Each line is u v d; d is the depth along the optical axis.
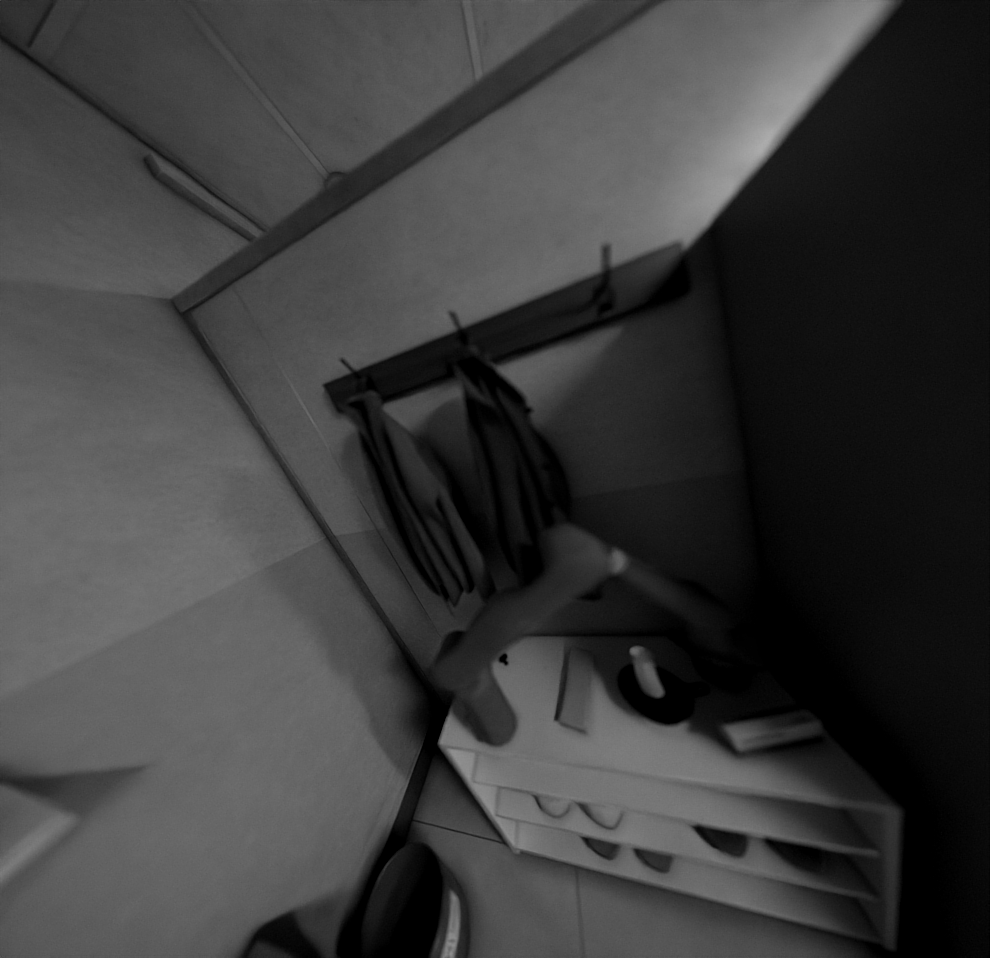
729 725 0.437
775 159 0.297
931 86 0.193
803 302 0.320
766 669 0.555
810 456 0.378
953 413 0.236
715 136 0.372
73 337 0.491
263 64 0.647
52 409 0.443
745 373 0.436
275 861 0.507
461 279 0.506
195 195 0.784
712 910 0.544
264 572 0.652
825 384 0.327
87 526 0.436
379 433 0.553
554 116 0.400
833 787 0.380
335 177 0.909
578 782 0.555
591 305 0.458
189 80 0.644
